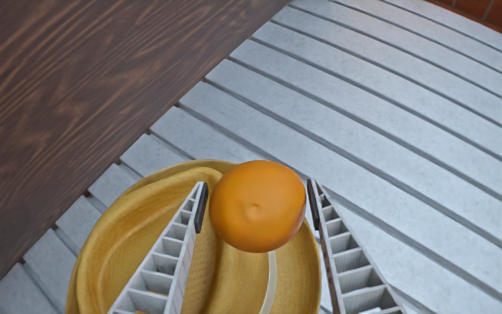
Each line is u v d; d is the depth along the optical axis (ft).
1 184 1.015
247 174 0.524
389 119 1.433
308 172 1.331
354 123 1.436
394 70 1.592
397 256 1.123
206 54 1.582
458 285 1.043
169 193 0.947
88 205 1.337
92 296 0.820
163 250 0.465
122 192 1.356
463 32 1.721
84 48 1.035
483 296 1.011
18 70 0.884
